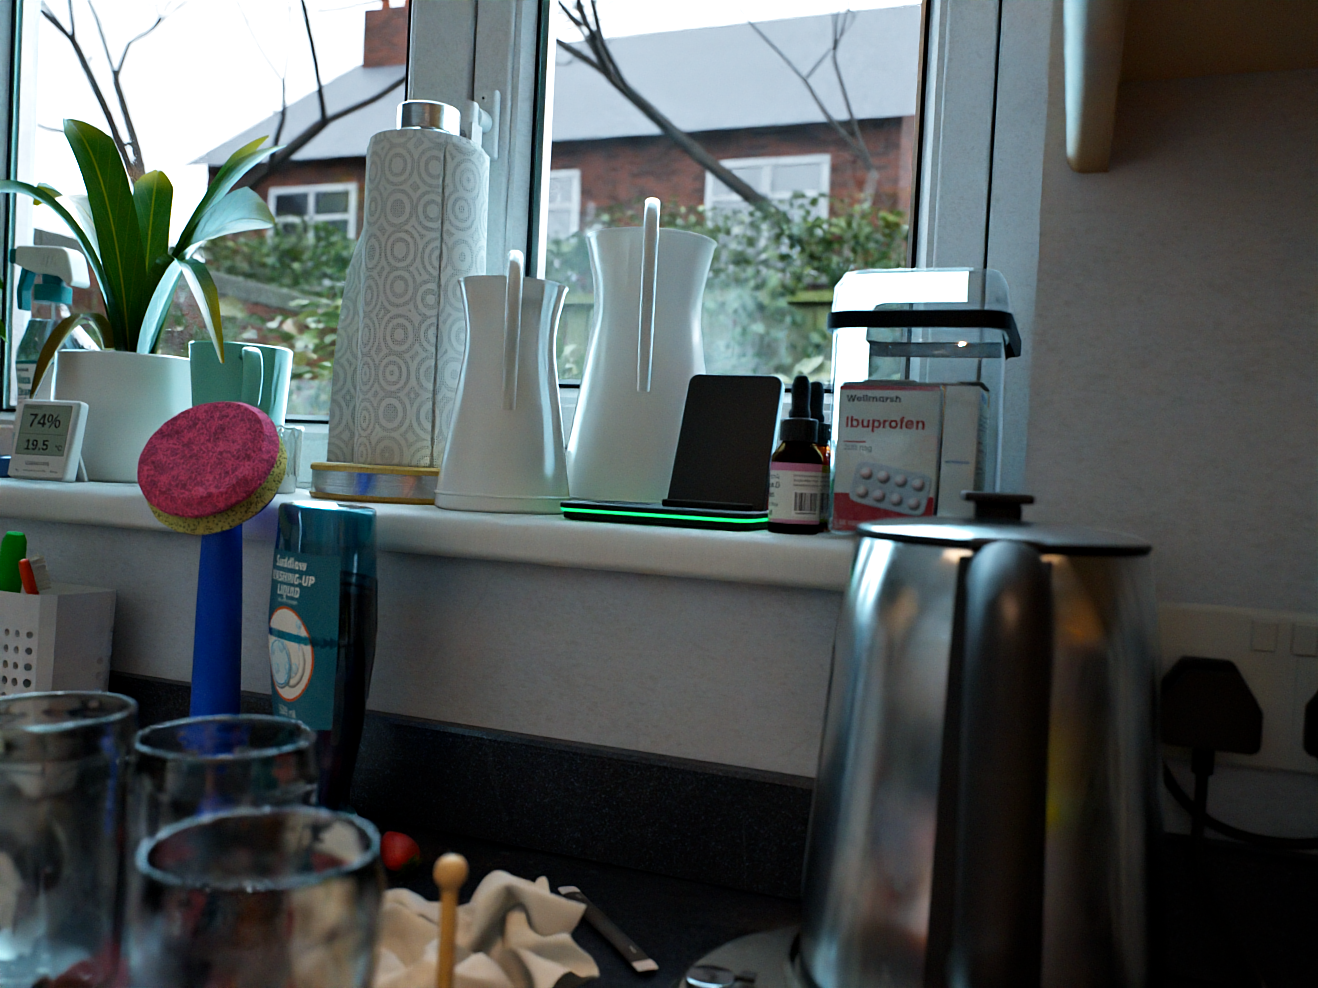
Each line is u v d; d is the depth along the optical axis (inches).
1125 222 23.69
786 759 26.57
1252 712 21.41
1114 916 17.11
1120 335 23.74
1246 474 22.86
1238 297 22.90
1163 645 23.10
